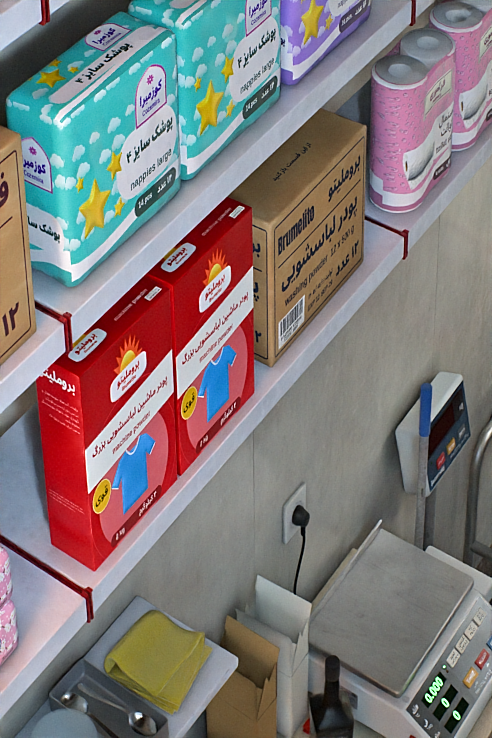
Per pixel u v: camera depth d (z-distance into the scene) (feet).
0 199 5.950
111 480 7.122
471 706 10.993
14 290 6.170
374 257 8.899
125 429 7.114
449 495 14.180
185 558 10.265
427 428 11.549
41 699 9.200
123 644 9.344
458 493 14.371
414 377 12.775
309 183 8.090
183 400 7.485
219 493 10.436
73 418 6.840
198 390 7.580
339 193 8.382
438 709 10.878
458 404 12.890
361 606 11.331
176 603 10.315
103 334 6.906
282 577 11.600
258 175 8.150
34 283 6.609
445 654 11.143
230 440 7.874
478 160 9.702
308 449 11.422
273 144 7.493
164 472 7.508
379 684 10.821
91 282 6.605
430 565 11.603
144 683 9.210
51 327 6.392
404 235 9.028
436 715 10.847
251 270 7.731
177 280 7.176
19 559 7.264
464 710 10.952
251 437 10.621
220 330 7.615
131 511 7.340
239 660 10.764
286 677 10.794
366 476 12.450
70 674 9.246
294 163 8.226
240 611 10.748
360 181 8.573
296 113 7.606
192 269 7.256
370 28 8.136
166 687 9.216
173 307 7.205
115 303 7.067
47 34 7.705
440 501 14.020
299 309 8.316
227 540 10.704
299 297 8.279
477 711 11.026
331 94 7.859
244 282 7.701
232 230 7.477
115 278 6.647
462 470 14.305
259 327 8.151
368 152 9.683
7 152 5.918
